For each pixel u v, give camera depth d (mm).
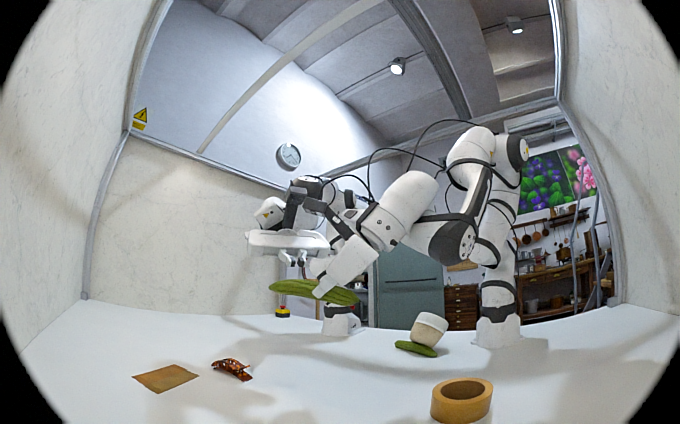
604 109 324
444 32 1951
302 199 518
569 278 2277
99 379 108
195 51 1526
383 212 387
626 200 316
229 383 316
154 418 110
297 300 1965
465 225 365
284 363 492
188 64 1469
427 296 2669
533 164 3190
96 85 260
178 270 940
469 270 3534
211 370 356
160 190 951
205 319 873
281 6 1873
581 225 2350
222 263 1164
